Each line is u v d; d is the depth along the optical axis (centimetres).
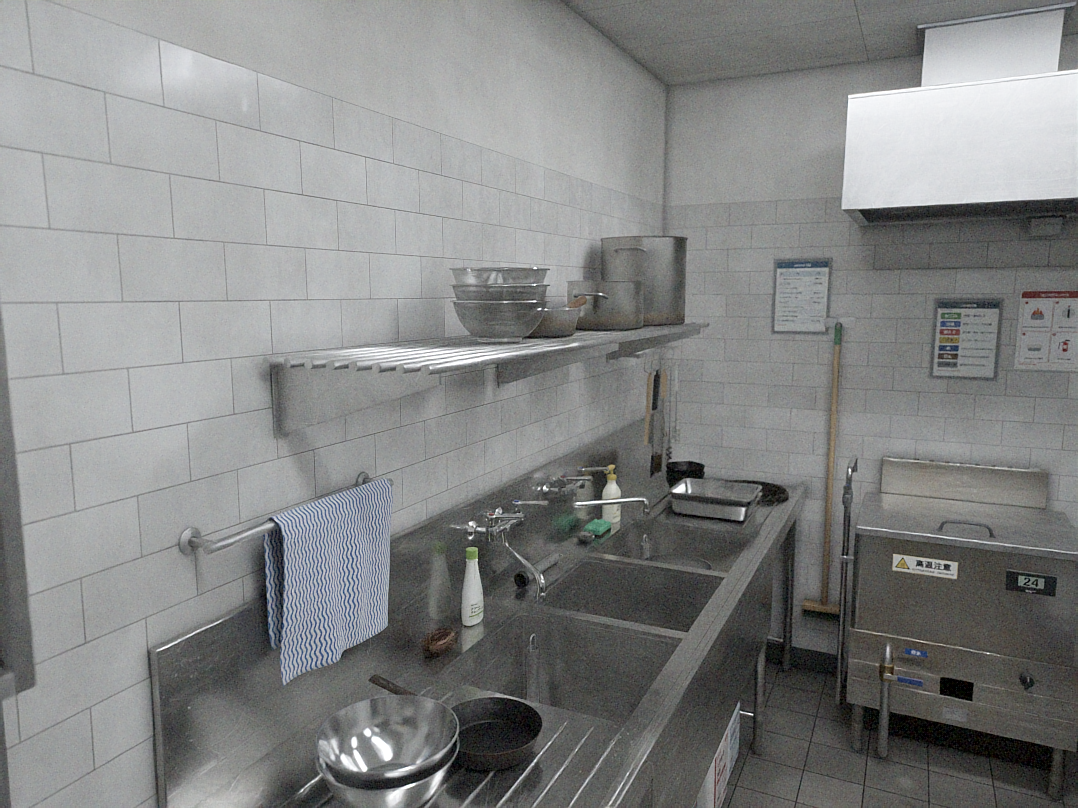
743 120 345.9
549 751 151.8
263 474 149.0
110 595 122.3
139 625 127.2
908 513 304.7
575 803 136.7
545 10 243.7
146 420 125.9
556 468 266.9
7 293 106.1
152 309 125.6
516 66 229.0
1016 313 312.1
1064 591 263.3
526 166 238.3
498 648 209.1
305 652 151.2
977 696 278.5
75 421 115.5
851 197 262.9
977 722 279.6
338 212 163.5
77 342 115.0
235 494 143.2
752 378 358.3
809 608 353.9
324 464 164.2
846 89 327.4
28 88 107.2
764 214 347.1
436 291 198.1
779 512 314.2
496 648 208.0
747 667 249.3
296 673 150.0
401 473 189.2
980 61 275.0
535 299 193.7
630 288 240.2
